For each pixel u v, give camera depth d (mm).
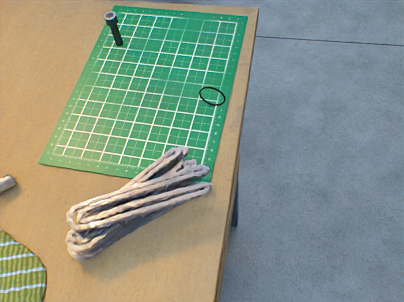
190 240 434
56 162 496
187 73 555
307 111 1485
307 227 1258
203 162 480
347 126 1438
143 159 489
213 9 622
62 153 502
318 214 1277
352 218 1262
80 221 412
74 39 611
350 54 1613
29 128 530
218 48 575
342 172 1346
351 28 1687
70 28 625
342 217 1266
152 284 413
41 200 473
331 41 1661
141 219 439
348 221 1258
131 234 443
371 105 1477
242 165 1389
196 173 429
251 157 1402
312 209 1287
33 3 664
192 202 457
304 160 1380
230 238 1258
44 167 496
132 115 525
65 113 535
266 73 1595
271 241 1243
